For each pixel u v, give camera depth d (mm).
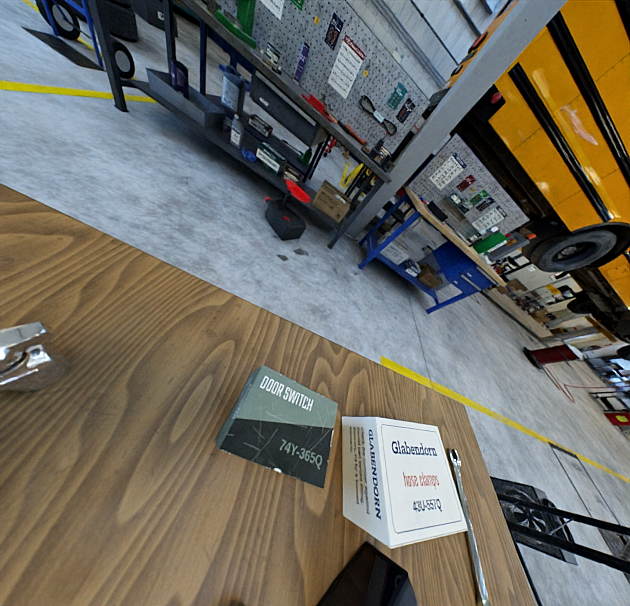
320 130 1352
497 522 253
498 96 2202
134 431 128
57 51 1406
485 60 1271
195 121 1552
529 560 1174
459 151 1694
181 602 103
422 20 4804
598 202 2780
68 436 113
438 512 156
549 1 1081
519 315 7854
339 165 4795
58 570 91
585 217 2963
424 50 5151
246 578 119
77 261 162
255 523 134
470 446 310
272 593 122
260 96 1201
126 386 137
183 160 1506
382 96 1533
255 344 207
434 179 1891
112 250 182
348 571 143
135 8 2791
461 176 1829
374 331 1628
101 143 1164
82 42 1651
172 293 190
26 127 965
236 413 128
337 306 1541
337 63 1448
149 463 124
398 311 2083
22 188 809
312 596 130
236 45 1041
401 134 1685
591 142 2357
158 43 2638
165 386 149
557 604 1108
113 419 126
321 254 1862
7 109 963
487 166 4447
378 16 4885
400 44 5142
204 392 160
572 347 3810
